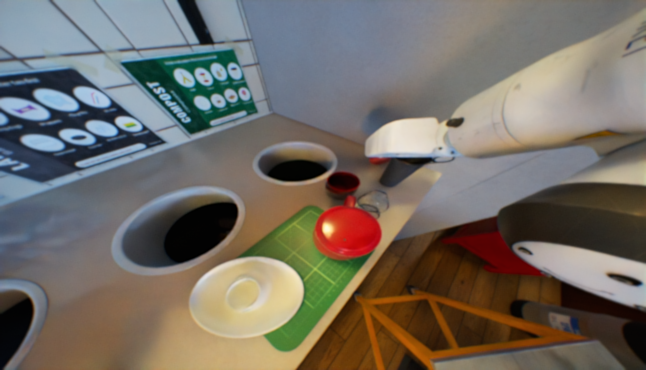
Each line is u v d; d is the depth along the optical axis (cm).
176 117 40.2
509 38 19.2
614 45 6.9
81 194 32.7
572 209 7.5
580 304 81.4
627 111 7.2
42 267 23.6
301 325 19.6
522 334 78.9
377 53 27.7
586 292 83.1
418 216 58.0
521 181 30.2
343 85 35.8
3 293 24.4
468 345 76.1
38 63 24.0
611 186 7.3
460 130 14.2
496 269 91.3
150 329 19.3
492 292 90.5
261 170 42.0
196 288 20.7
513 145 11.9
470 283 93.3
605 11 15.1
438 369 27.7
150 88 33.6
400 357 73.1
